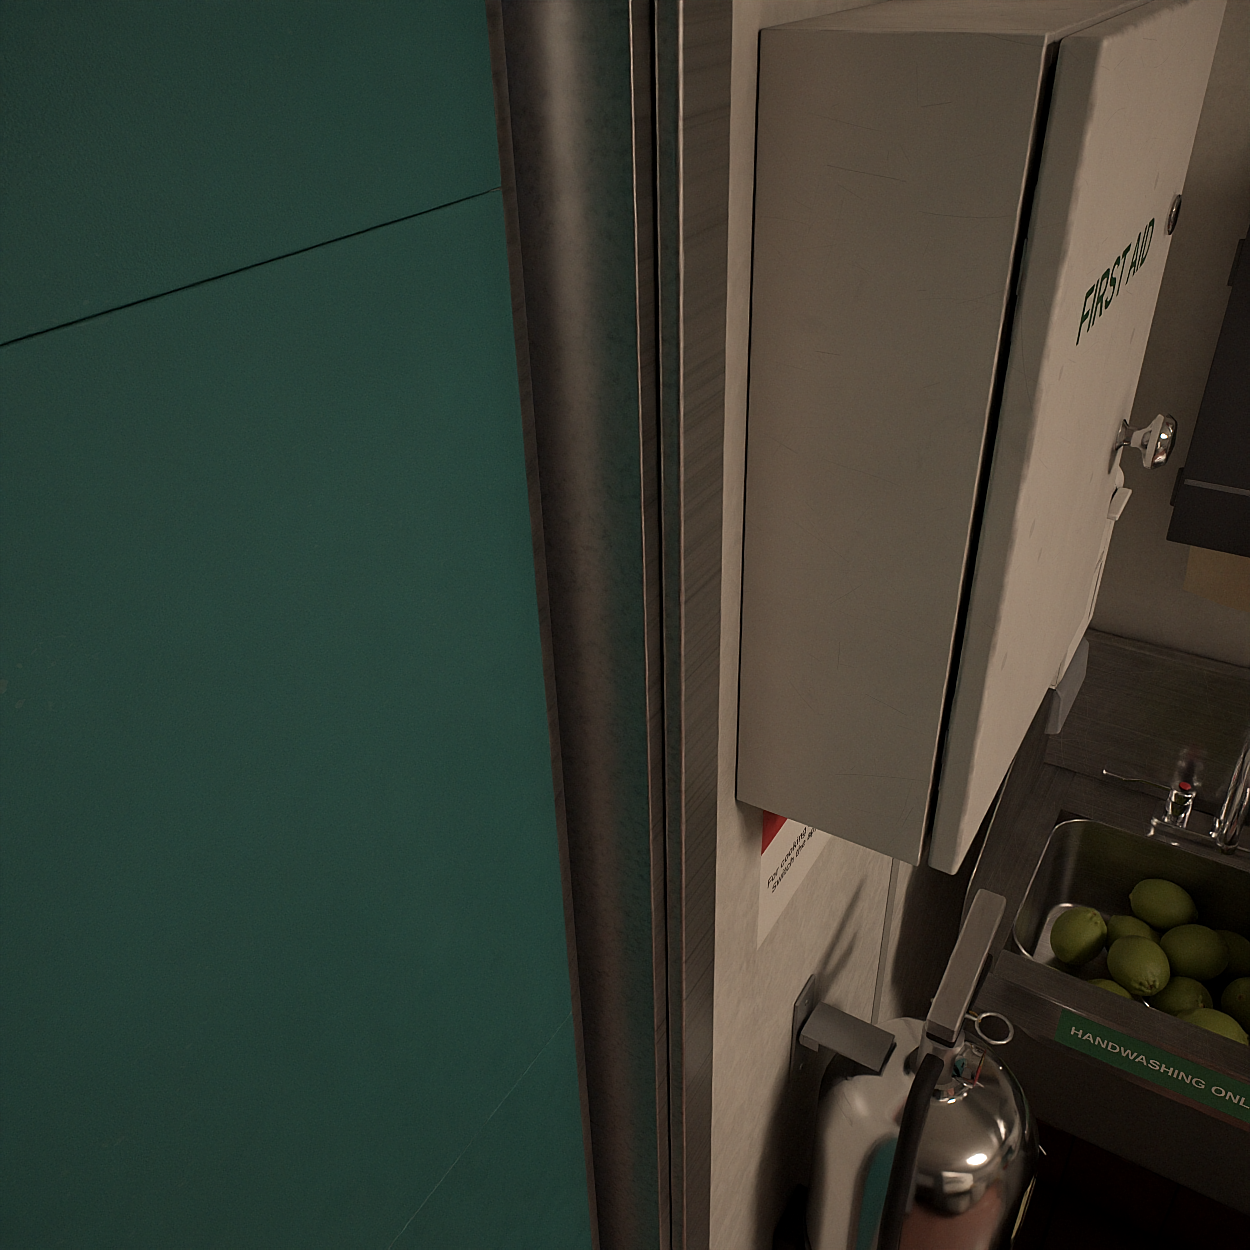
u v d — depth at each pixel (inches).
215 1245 16.03
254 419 12.69
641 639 19.52
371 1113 18.66
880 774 23.01
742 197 18.24
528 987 22.46
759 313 19.48
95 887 12.51
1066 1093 68.26
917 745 22.15
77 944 12.50
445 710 17.42
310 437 13.49
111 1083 13.49
